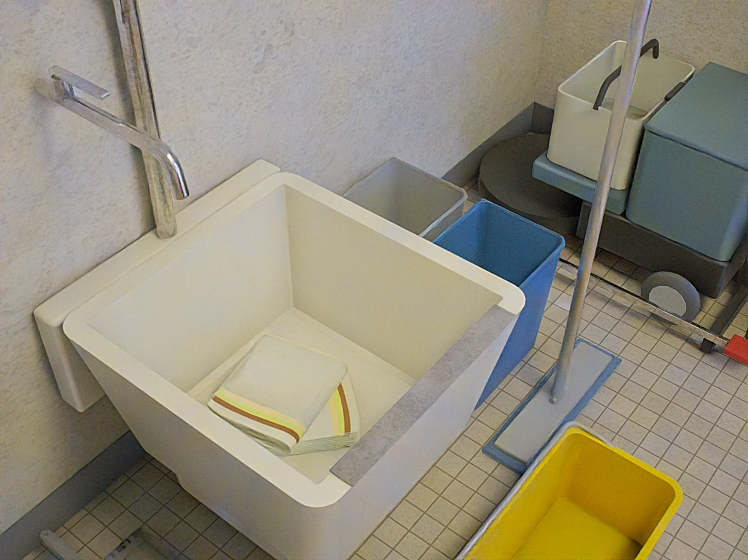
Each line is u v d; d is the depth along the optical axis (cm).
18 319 145.0
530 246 198.6
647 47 212.5
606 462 168.8
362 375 170.4
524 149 250.2
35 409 157.0
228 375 170.0
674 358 209.4
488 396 199.9
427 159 230.8
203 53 152.0
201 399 165.8
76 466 172.6
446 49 214.6
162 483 183.6
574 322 180.4
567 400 197.1
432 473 186.2
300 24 168.6
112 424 175.8
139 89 137.9
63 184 140.3
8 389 149.8
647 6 135.6
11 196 133.5
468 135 243.3
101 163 144.6
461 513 179.6
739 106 201.7
